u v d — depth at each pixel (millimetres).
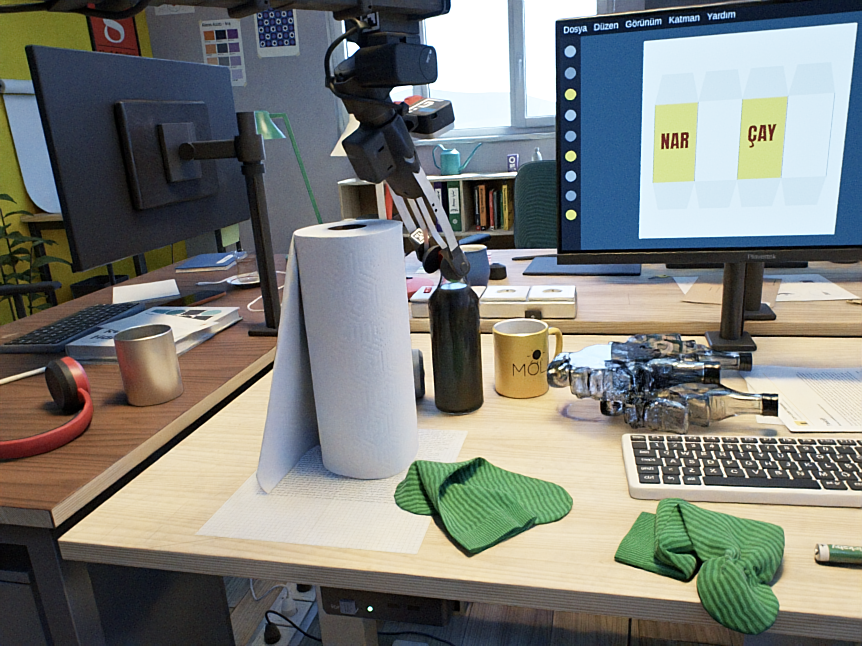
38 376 1139
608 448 814
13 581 890
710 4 841
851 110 838
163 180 1199
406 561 630
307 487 771
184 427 955
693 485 696
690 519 613
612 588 577
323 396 771
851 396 904
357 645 1076
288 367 768
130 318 1349
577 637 1504
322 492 758
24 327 1453
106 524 724
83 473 795
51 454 849
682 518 630
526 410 933
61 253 3958
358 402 750
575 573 599
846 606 539
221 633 1333
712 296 1335
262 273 1257
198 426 1049
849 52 820
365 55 673
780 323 1167
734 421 861
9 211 3608
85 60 1043
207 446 889
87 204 1050
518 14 4154
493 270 1589
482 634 1530
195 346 1245
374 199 4679
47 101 973
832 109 842
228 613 1357
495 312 1286
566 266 1649
